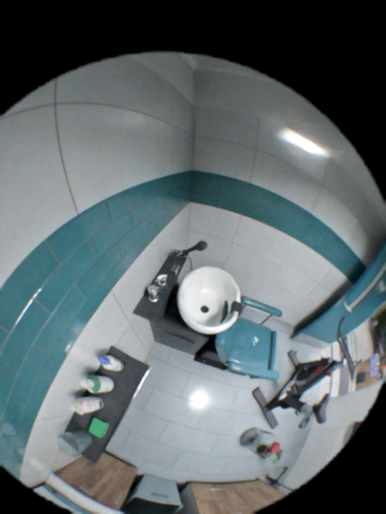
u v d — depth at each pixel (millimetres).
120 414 416
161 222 690
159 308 743
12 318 160
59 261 254
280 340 1418
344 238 395
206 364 1353
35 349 224
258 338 1065
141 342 1077
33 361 216
